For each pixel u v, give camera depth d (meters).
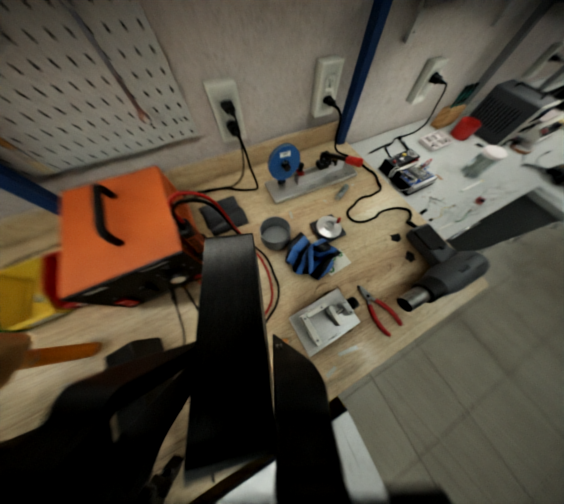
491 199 0.581
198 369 0.087
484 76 0.679
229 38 0.318
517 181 0.623
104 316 0.348
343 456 0.323
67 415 0.052
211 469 0.069
